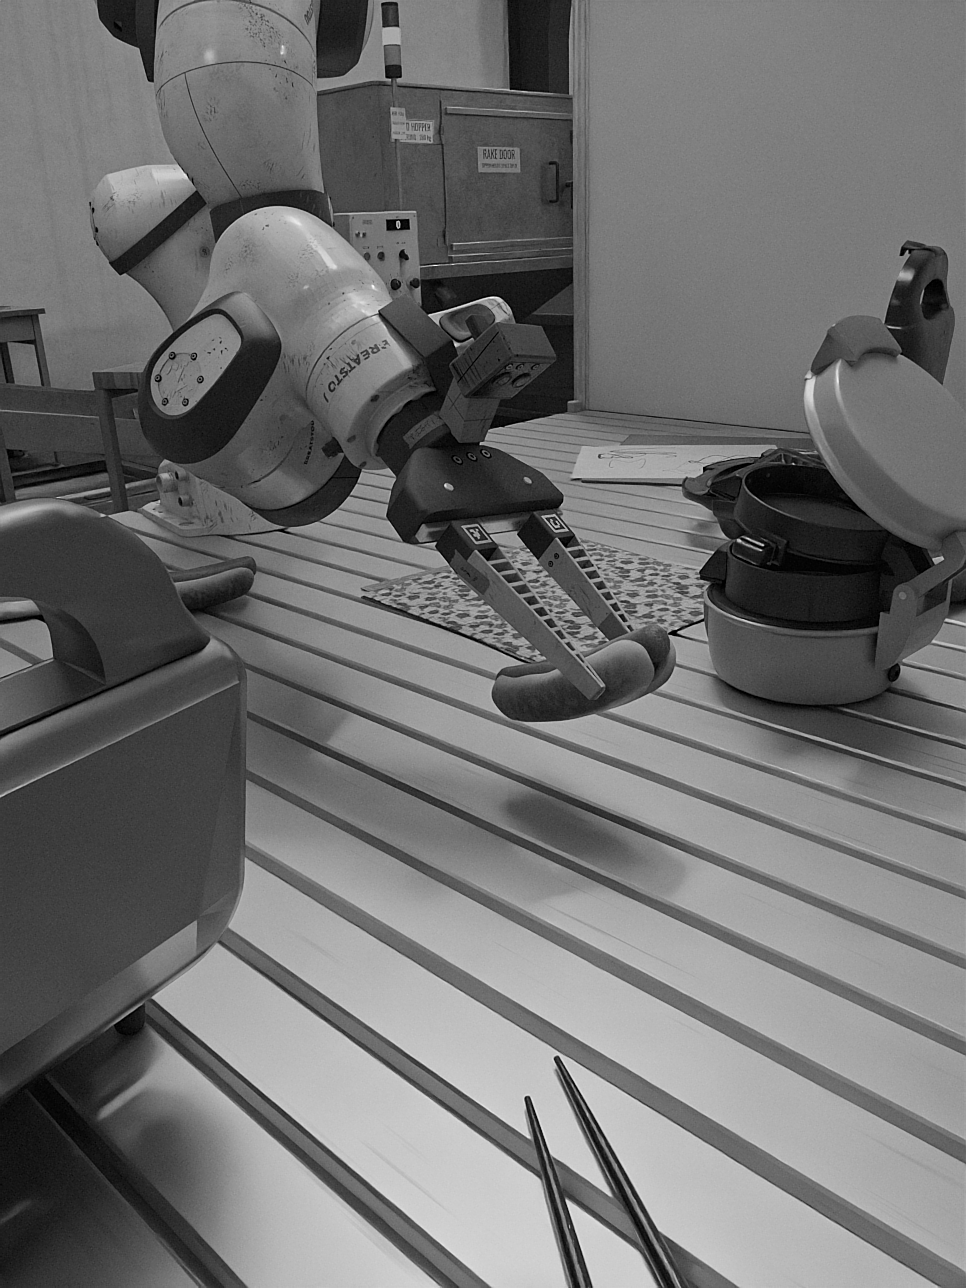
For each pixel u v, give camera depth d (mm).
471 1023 455
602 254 1814
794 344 1622
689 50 1604
